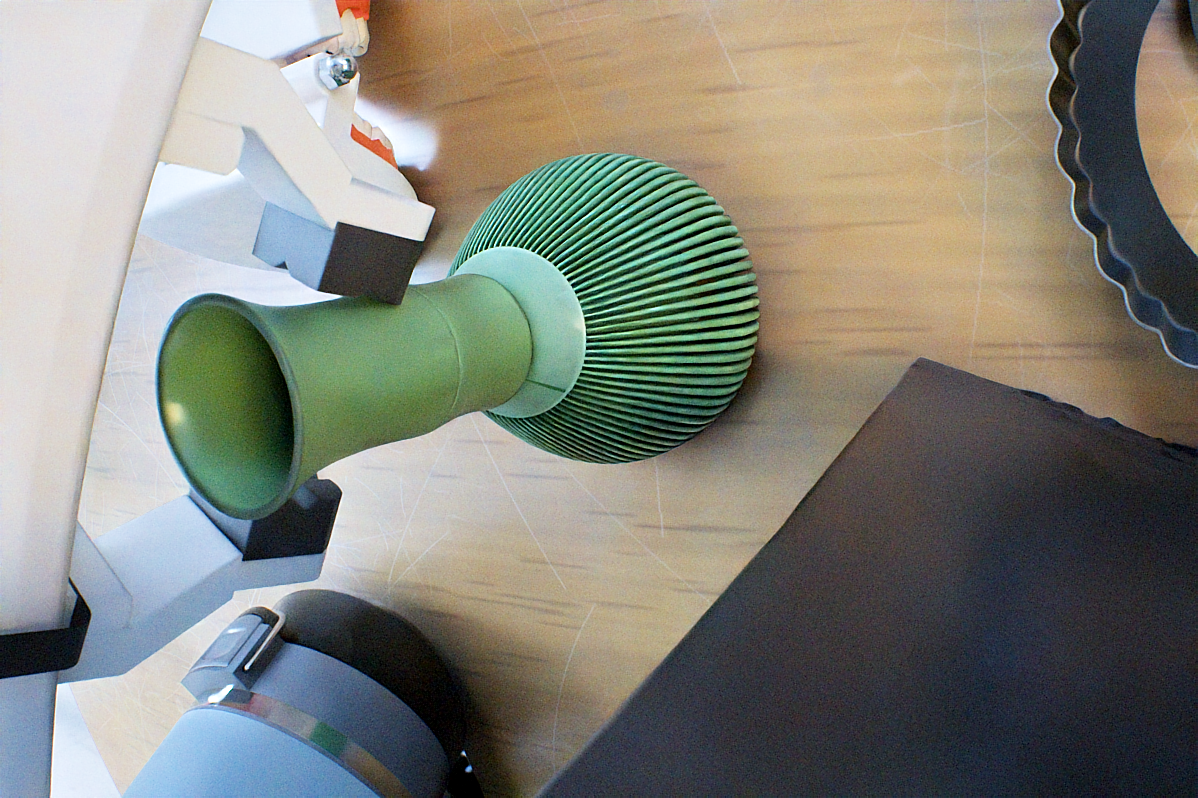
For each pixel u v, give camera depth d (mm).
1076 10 143
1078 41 145
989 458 115
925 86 163
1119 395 157
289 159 93
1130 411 157
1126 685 61
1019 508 98
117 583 98
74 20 61
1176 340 143
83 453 80
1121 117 146
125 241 75
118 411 311
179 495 301
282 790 188
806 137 177
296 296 252
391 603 259
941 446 116
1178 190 144
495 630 242
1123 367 156
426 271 228
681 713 50
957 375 165
